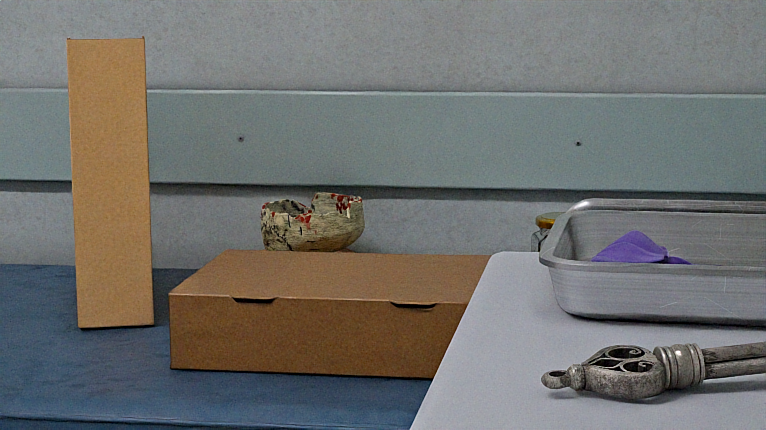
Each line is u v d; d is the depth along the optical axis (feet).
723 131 6.158
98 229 5.424
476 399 2.158
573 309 2.596
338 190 6.487
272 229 6.058
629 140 6.221
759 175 6.165
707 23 6.142
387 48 6.355
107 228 5.428
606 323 2.578
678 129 6.183
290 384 4.781
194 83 6.505
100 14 6.518
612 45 6.213
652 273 2.519
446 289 4.927
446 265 5.281
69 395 4.677
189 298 4.893
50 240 6.722
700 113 6.160
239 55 6.455
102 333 5.443
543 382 2.161
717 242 2.975
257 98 6.427
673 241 2.990
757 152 6.151
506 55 6.285
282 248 6.034
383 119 6.360
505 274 2.959
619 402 2.139
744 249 2.965
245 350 4.893
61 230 6.707
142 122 5.386
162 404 4.598
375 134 6.376
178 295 4.897
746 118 6.135
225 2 6.427
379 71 6.376
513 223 6.397
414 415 4.482
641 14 6.175
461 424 2.047
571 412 2.096
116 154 5.390
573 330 2.533
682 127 6.180
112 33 6.523
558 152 6.273
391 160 6.384
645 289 2.545
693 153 6.190
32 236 6.732
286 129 6.430
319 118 6.401
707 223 2.979
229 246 6.602
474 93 6.290
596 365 2.187
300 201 6.521
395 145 6.371
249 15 6.420
